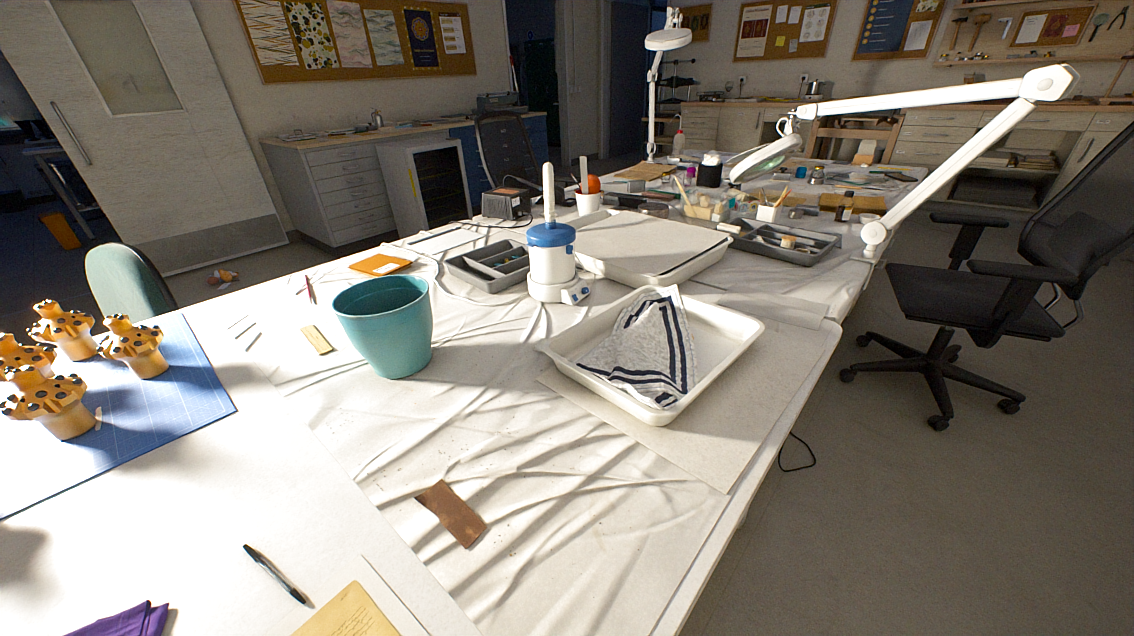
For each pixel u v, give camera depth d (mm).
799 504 1382
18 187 5571
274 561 531
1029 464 1478
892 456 1532
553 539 539
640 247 1237
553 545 532
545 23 7821
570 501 586
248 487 630
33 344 2490
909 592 1142
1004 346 2074
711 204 1636
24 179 5586
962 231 1759
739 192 1668
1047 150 3633
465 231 1615
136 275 1206
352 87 3901
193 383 855
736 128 4733
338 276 1302
